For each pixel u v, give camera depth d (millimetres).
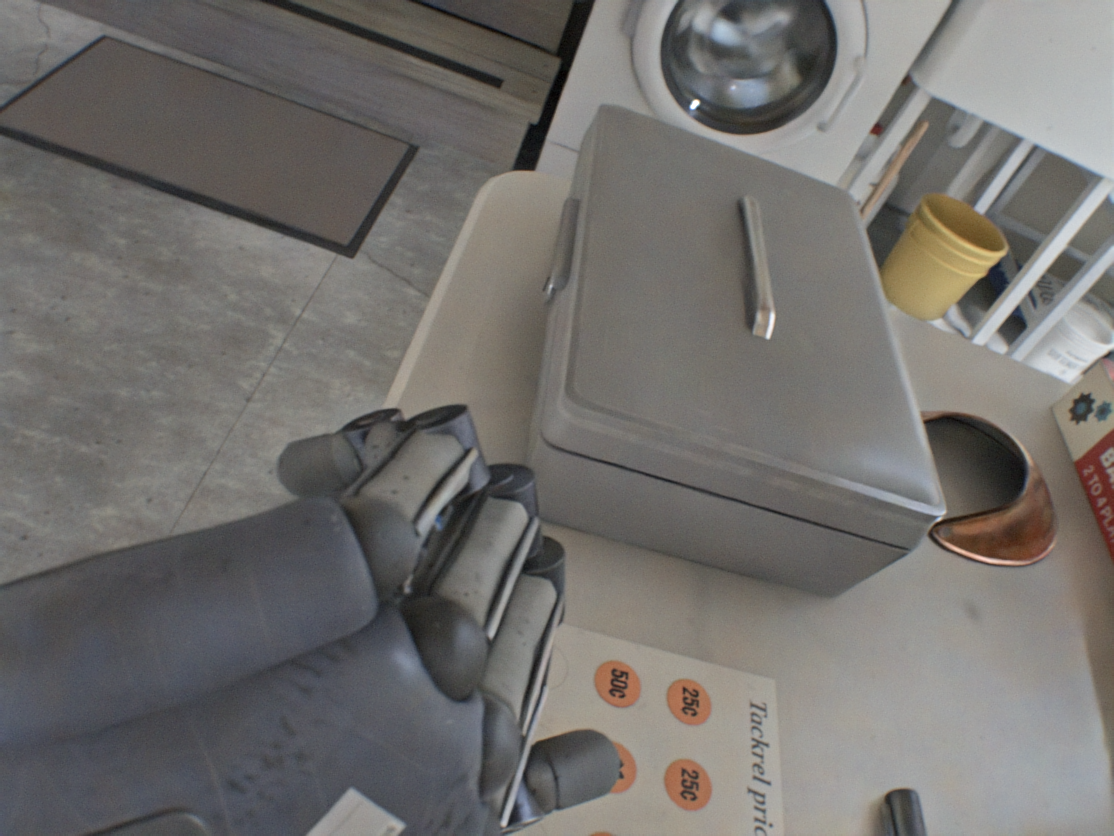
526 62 1943
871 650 377
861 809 322
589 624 340
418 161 1859
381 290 1545
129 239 1432
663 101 1705
